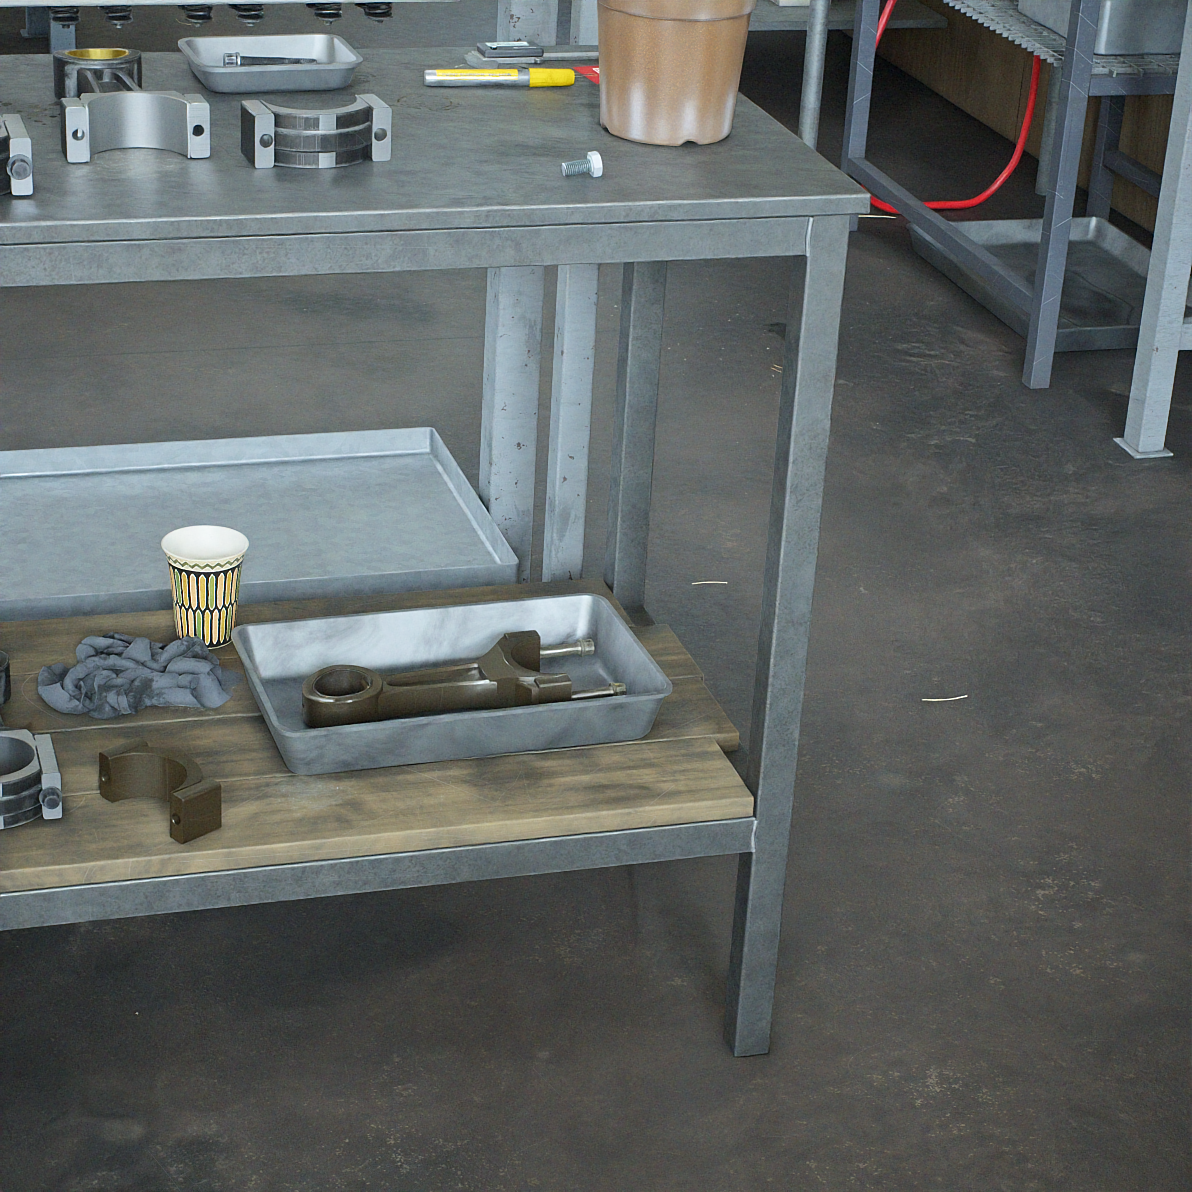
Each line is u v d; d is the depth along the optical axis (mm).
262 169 2295
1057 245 4417
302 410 4253
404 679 2686
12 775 2438
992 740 3359
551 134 2446
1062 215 4396
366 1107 2596
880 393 4463
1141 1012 2819
